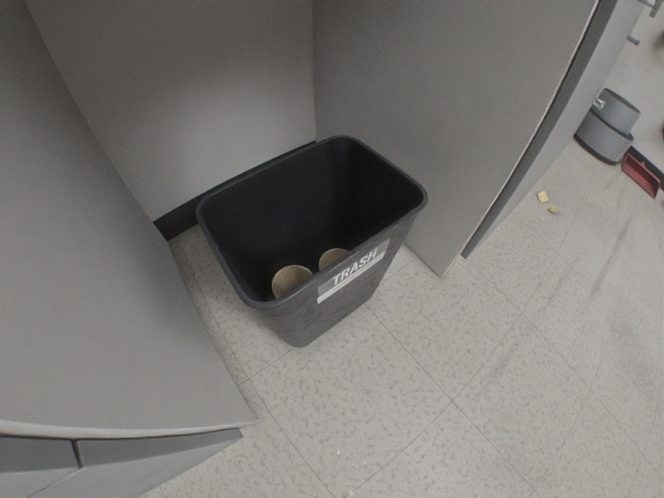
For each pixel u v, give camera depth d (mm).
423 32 324
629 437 350
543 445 390
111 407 125
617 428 372
